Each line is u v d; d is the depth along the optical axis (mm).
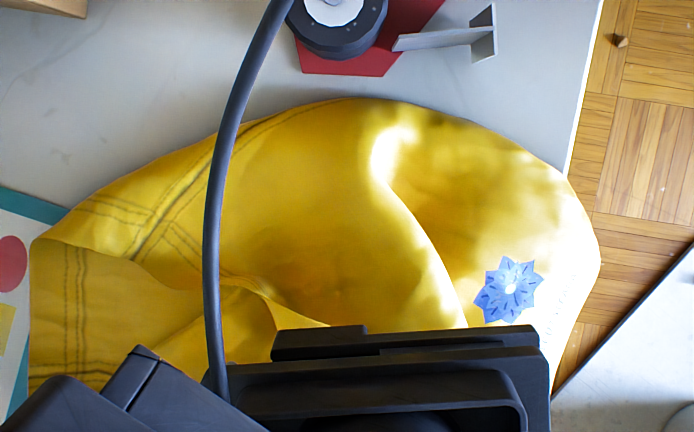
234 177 294
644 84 1040
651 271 1087
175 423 117
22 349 323
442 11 295
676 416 1105
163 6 297
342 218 287
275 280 312
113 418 106
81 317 318
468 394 190
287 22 245
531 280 308
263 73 301
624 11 1023
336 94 302
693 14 1022
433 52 298
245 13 297
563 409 1114
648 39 1029
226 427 124
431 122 292
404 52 298
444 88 300
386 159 293
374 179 276
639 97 1043
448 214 300
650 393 1108
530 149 304
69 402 102
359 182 276
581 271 324
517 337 219
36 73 302
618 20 1025
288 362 211
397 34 295
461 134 292
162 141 306
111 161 308
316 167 282
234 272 309
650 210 1071
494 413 207
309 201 290
